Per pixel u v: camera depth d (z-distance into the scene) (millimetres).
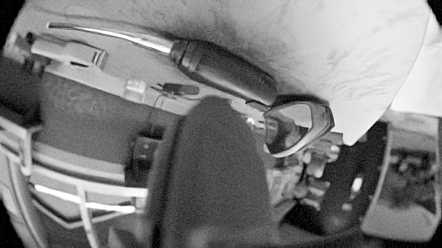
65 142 241
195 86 227
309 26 50
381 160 1218
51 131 192
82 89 276
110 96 360
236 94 113
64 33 59
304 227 1902
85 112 298
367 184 1318
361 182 1368
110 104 365
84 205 297
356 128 165
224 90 109
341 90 94
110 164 380
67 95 234
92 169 325
